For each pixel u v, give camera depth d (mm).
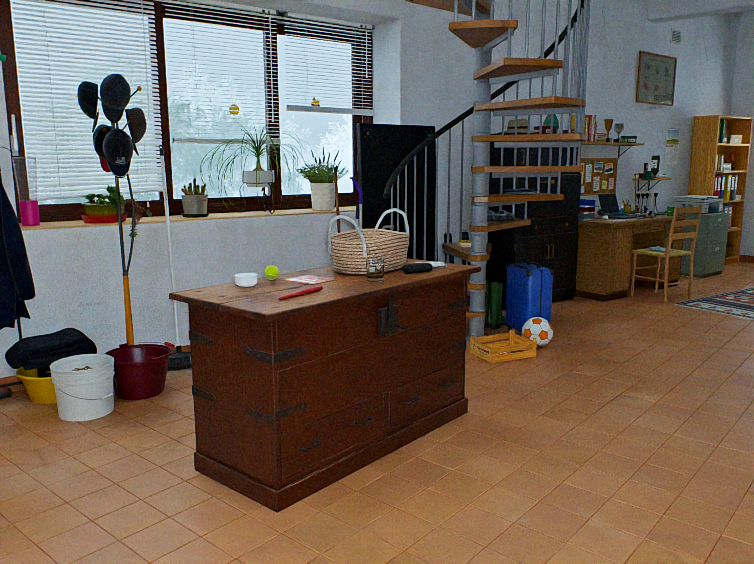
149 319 4212
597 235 6119
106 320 4048
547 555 2189
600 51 6673
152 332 4236
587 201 6465
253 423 2499
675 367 4186
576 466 2829
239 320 2467
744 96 8355
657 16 7028
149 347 3897
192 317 2674
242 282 2774
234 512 2464
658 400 3614
